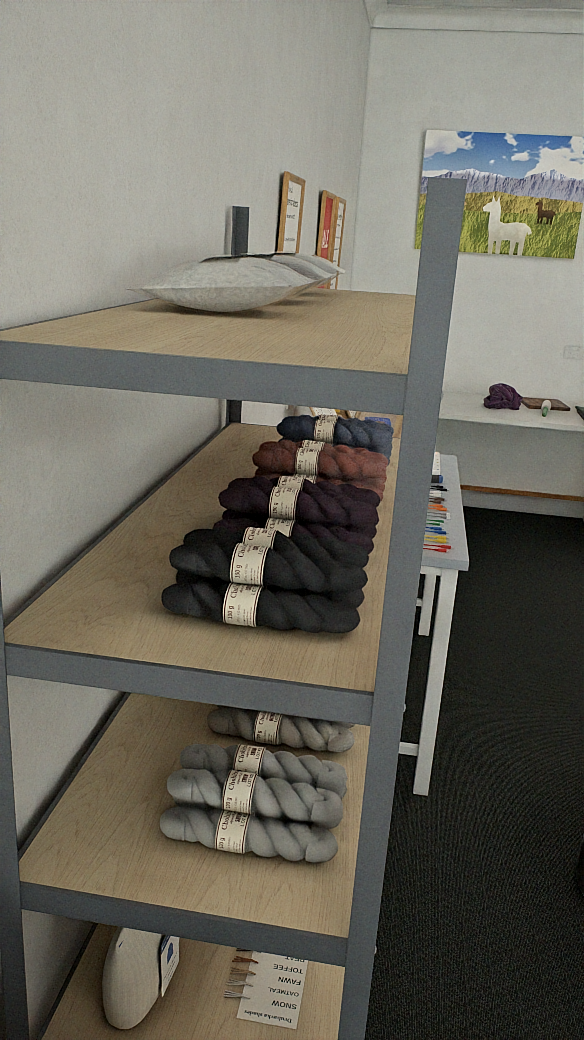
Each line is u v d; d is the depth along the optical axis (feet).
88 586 3.778
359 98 15.686
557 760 9.755
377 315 4.635
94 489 4.422
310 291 6.254
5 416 3.368
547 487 18.629
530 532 17.534
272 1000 4.543
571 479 18.486
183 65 5.132
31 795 4.036
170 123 5.006
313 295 5.859
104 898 3.560
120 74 4.164
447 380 18.227
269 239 8.457
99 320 3.581
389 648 2.940
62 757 4.383
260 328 3.660
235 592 3.435
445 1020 6.403
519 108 16.325
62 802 4.129
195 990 4.578
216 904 3.565
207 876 3.716
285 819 3.994
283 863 3.821
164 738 4.696
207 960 4.770
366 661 3.265
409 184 17.083
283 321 4.010
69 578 3.850
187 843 3.907
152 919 3.538
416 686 11.183
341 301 5.476
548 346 17.663
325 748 4.625
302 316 4.312
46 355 2.805
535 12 15.571
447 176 16.823
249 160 7.188
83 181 3.866
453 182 2.425
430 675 8.518
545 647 12.507
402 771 9.374
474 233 17.085
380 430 6.032
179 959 4.766
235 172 6.739
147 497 5.062
